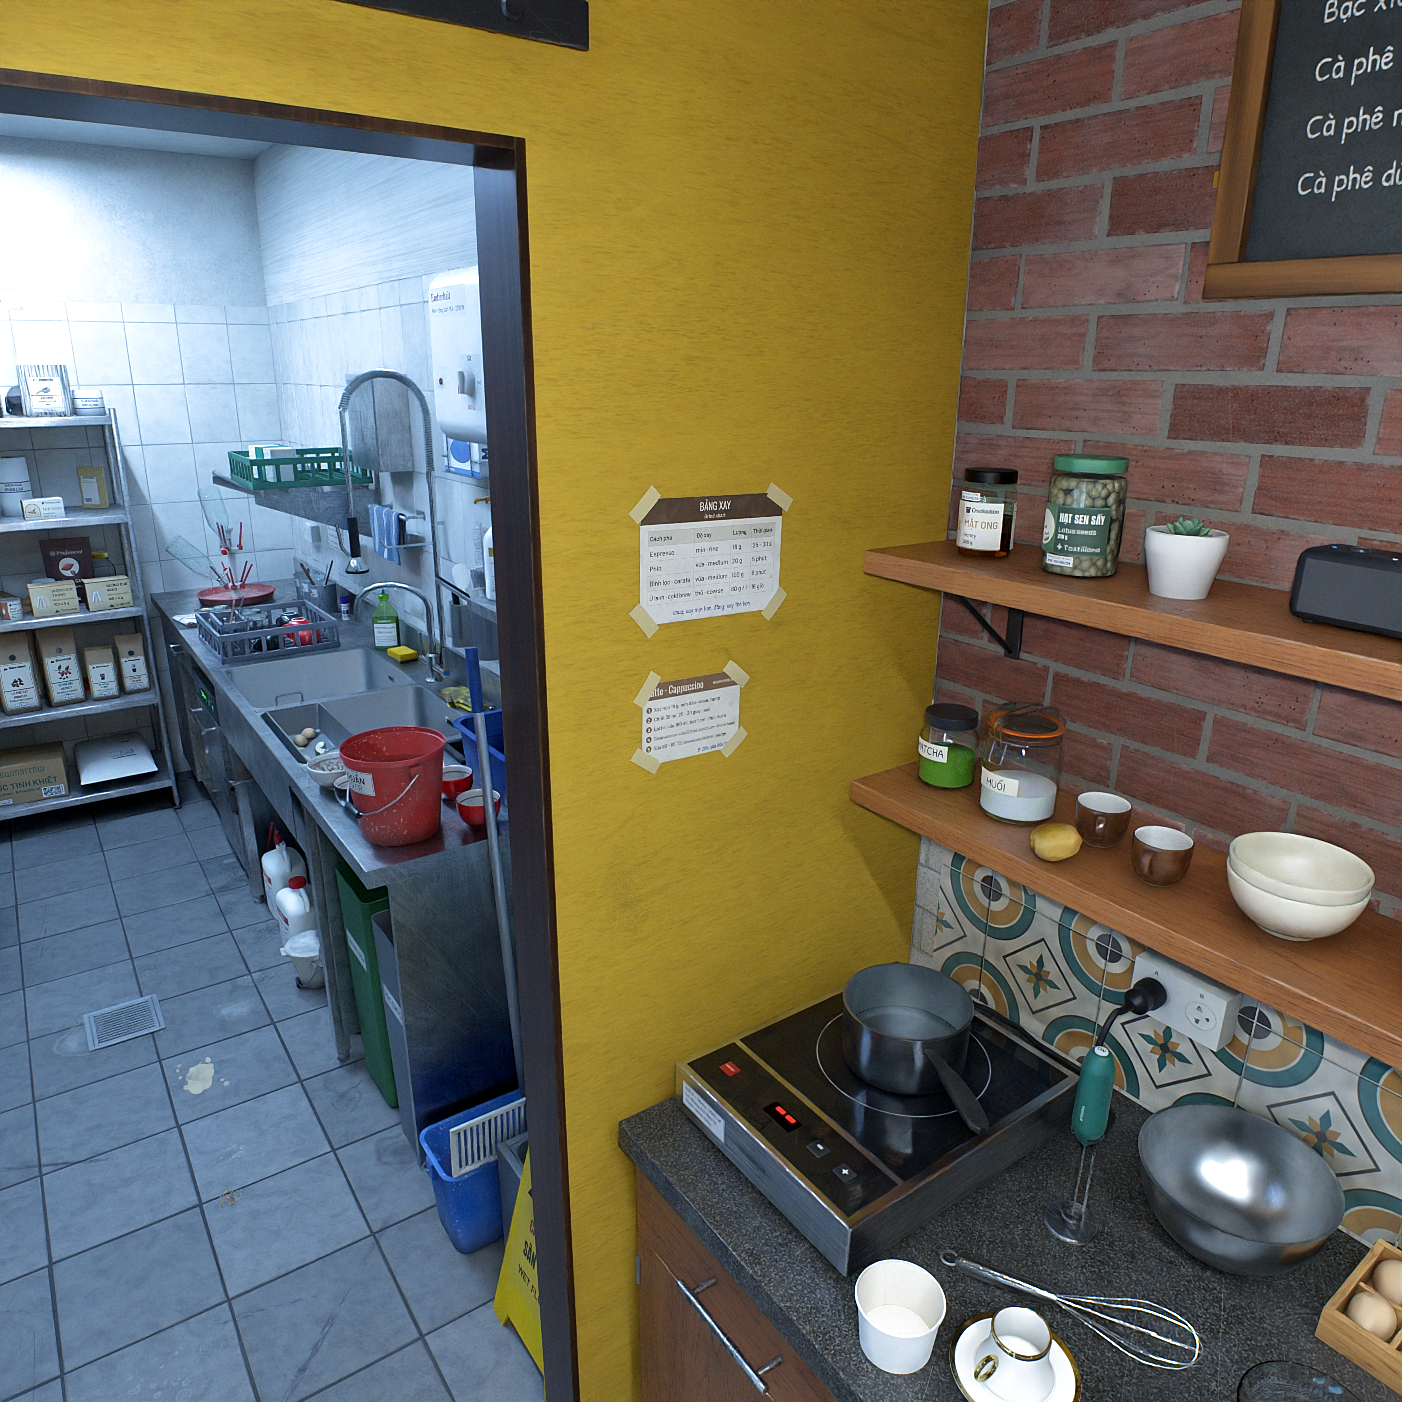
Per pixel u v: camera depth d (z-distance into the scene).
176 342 4.192
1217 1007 1.167
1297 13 0.943
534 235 0.969
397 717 3.111
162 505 4.326
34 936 3.296
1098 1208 1.156
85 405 3.750
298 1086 2.631
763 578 1.255
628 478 1.104
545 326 1.000
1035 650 1.346
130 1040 2.794
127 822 4.141
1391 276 0.910
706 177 1.061
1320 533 1.027
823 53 1.105
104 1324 1.946
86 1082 2.622
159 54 0.755
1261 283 1.005
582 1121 1.321
